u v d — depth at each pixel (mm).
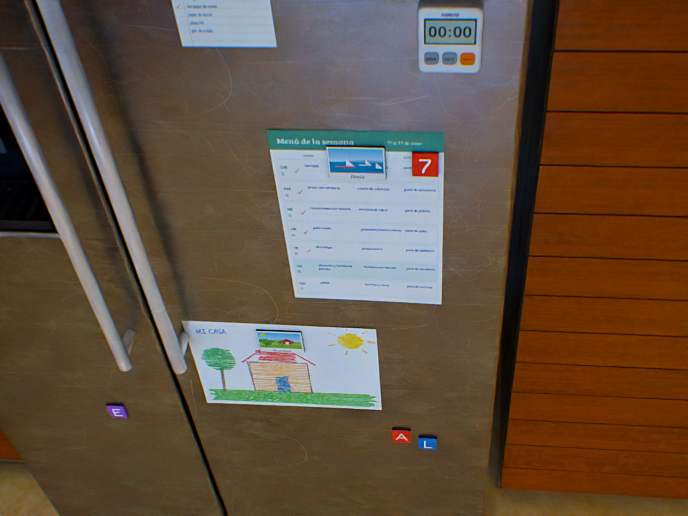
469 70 976
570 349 1588
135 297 1367
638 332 1535
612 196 1306
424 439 1589
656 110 1184
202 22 984
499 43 969
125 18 990
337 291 1307
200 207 1205
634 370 1617
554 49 1129
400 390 1488
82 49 1027
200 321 1397
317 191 1161
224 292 1337
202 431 1650
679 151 1232
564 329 1547
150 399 1584
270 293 1328
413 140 1082
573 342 1572
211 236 1246
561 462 1881
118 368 1519
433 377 1451
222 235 1242
